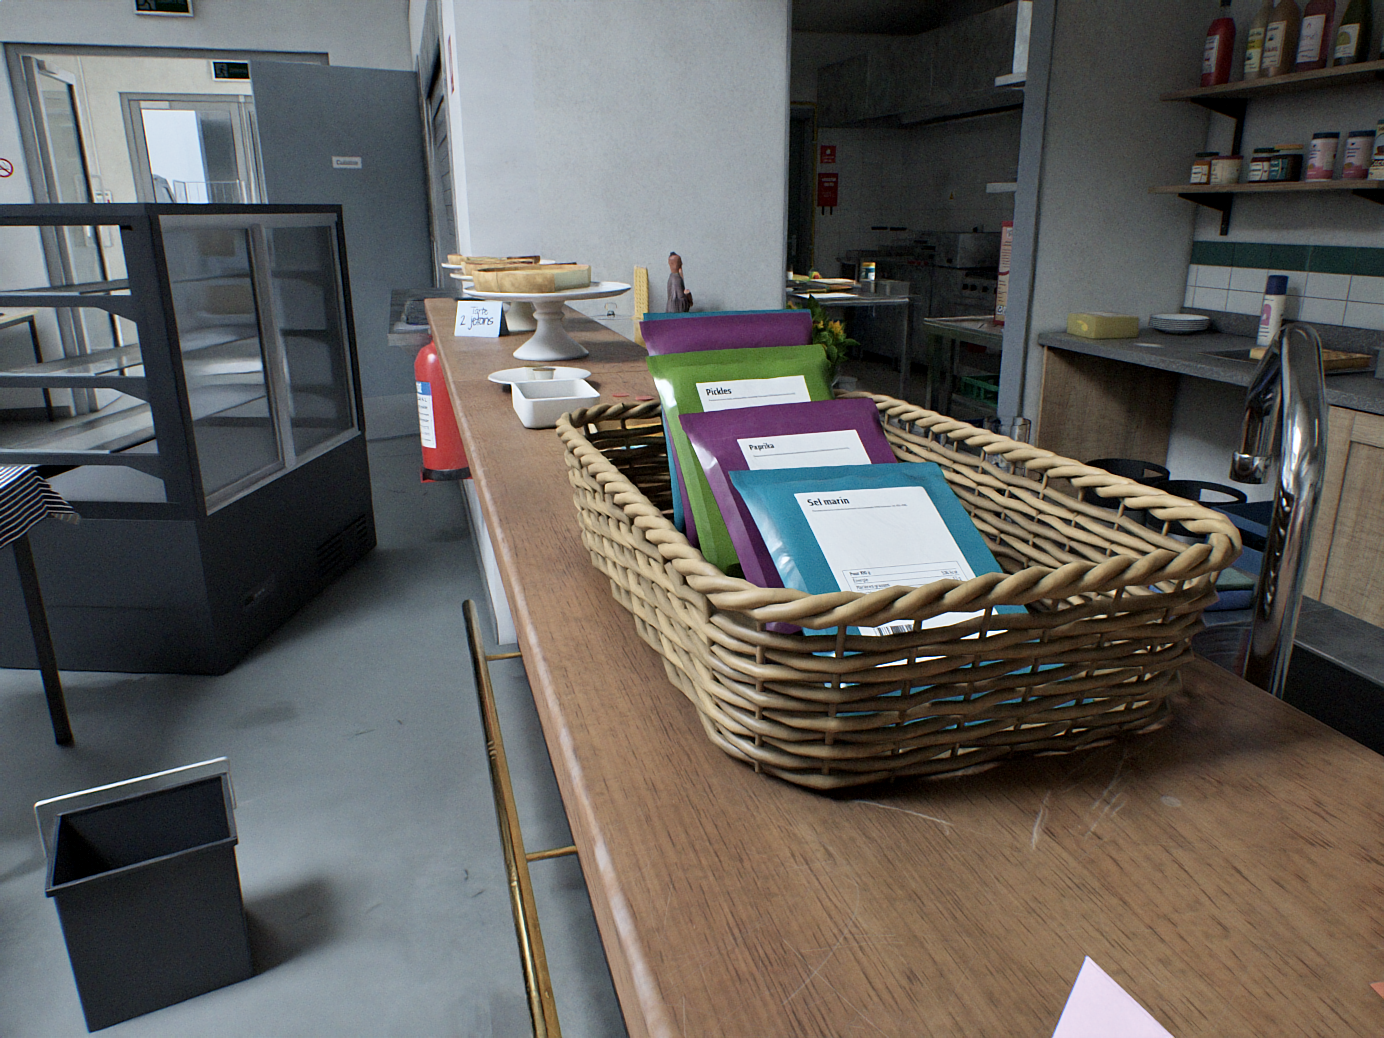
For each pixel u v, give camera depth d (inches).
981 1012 11.95
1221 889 14.06
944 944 13.05
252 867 82.14
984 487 25.24
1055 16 120.43
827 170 347.42
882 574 19.95
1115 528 20.89
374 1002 68.04
